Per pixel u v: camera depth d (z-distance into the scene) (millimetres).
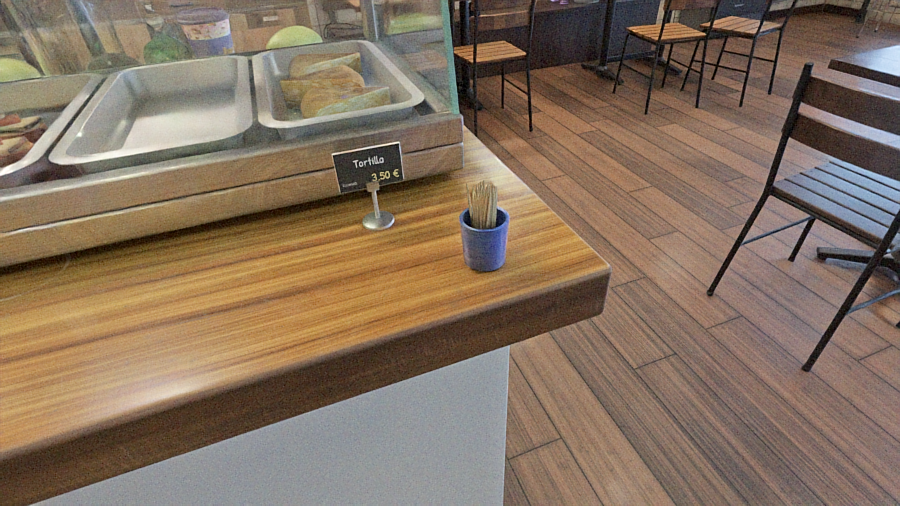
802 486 1166
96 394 313
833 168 1528
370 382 366
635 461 1231
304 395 347
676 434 1288
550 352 1534
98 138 497
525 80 3792
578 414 1348
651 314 1655
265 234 458
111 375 325
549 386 1428
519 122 3096
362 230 458
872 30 4670
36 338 356
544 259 411
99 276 414
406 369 373
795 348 1512
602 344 1554
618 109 3219
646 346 1540
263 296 385
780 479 1181
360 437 616
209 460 535
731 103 3235
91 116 501
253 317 366
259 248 439
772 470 1200
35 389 318
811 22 5026
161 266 422
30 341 354
